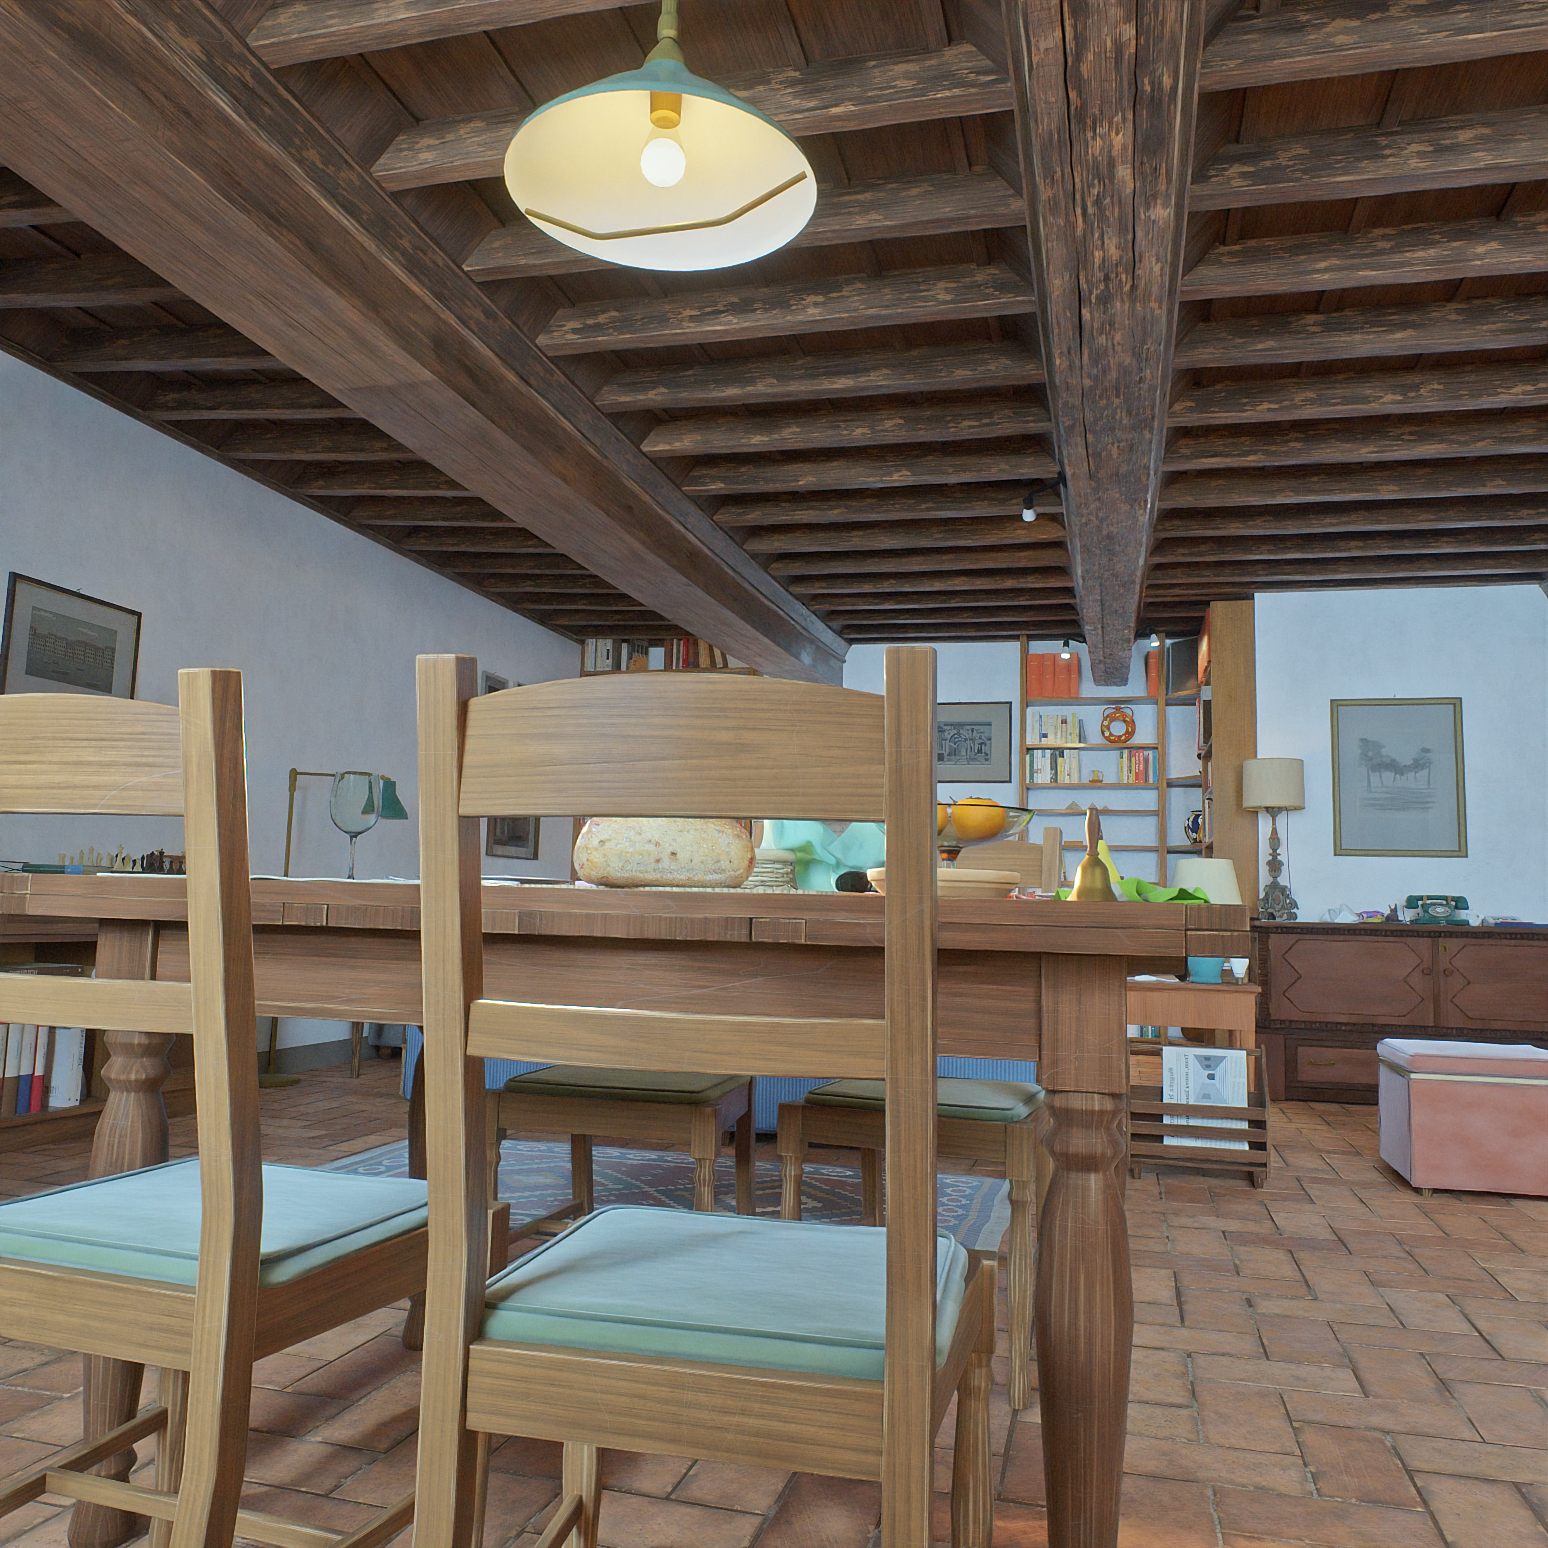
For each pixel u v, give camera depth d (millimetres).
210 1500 953
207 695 963
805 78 2538
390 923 1319
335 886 1342
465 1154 900
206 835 970
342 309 2830
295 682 5394
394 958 1388
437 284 3145
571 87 2652
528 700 874
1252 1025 3945
